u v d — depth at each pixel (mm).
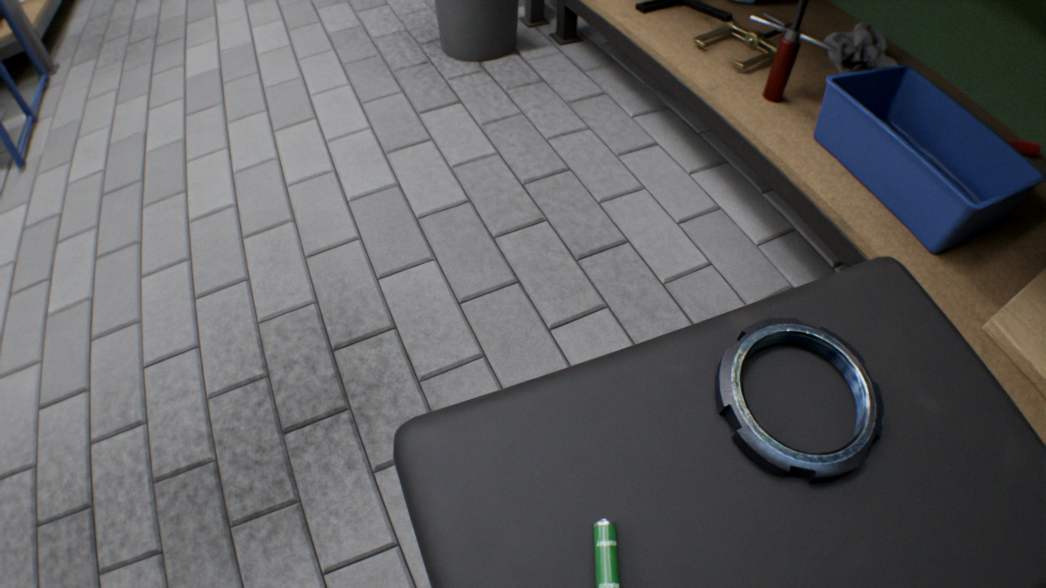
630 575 242
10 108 1270
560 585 240
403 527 638
